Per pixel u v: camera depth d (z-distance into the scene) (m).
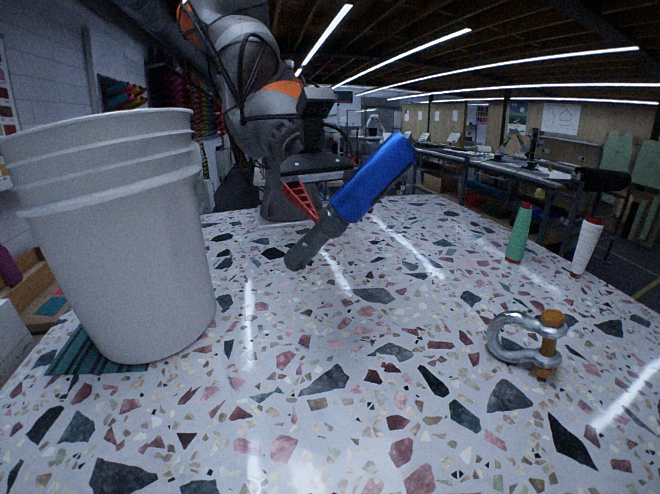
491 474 0.219
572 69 2.917
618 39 1.570
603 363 0.323
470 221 0.953
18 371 0.299
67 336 0.396
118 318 0.314
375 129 7.814
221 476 0.229
